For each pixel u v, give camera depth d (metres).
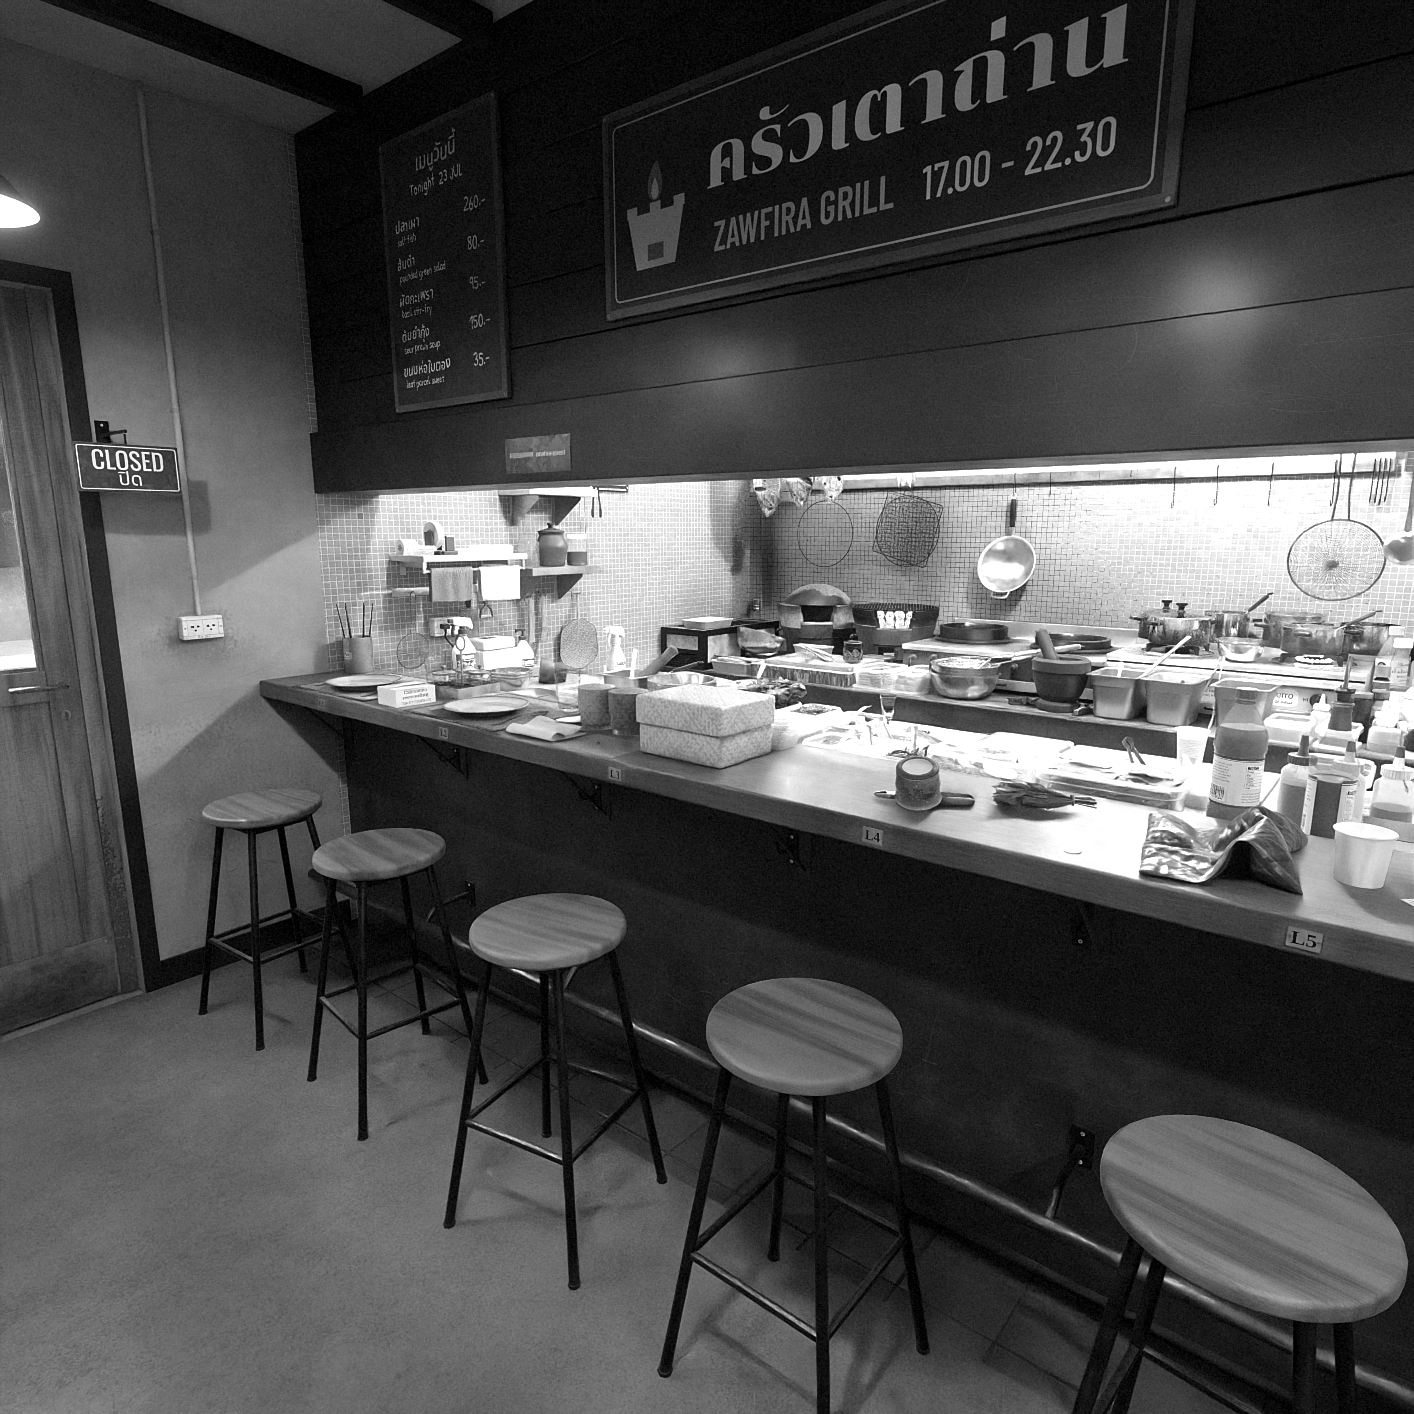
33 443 2.516
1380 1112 1.401
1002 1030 1.790
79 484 2.430
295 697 2.886
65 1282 1.775
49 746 2.645
